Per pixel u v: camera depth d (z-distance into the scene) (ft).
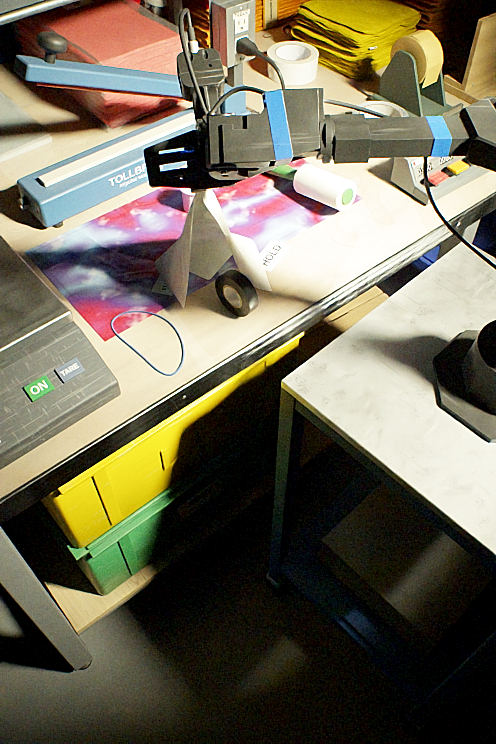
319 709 4.791
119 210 3.695
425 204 3.747
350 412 3.027
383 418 3.006
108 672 4.948
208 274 3.360
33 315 2.735
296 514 5.794
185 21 5.009
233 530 5.697
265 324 3.151
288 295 3.275
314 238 3.550
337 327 5.177
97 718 4.741
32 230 3.590
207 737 4.669
